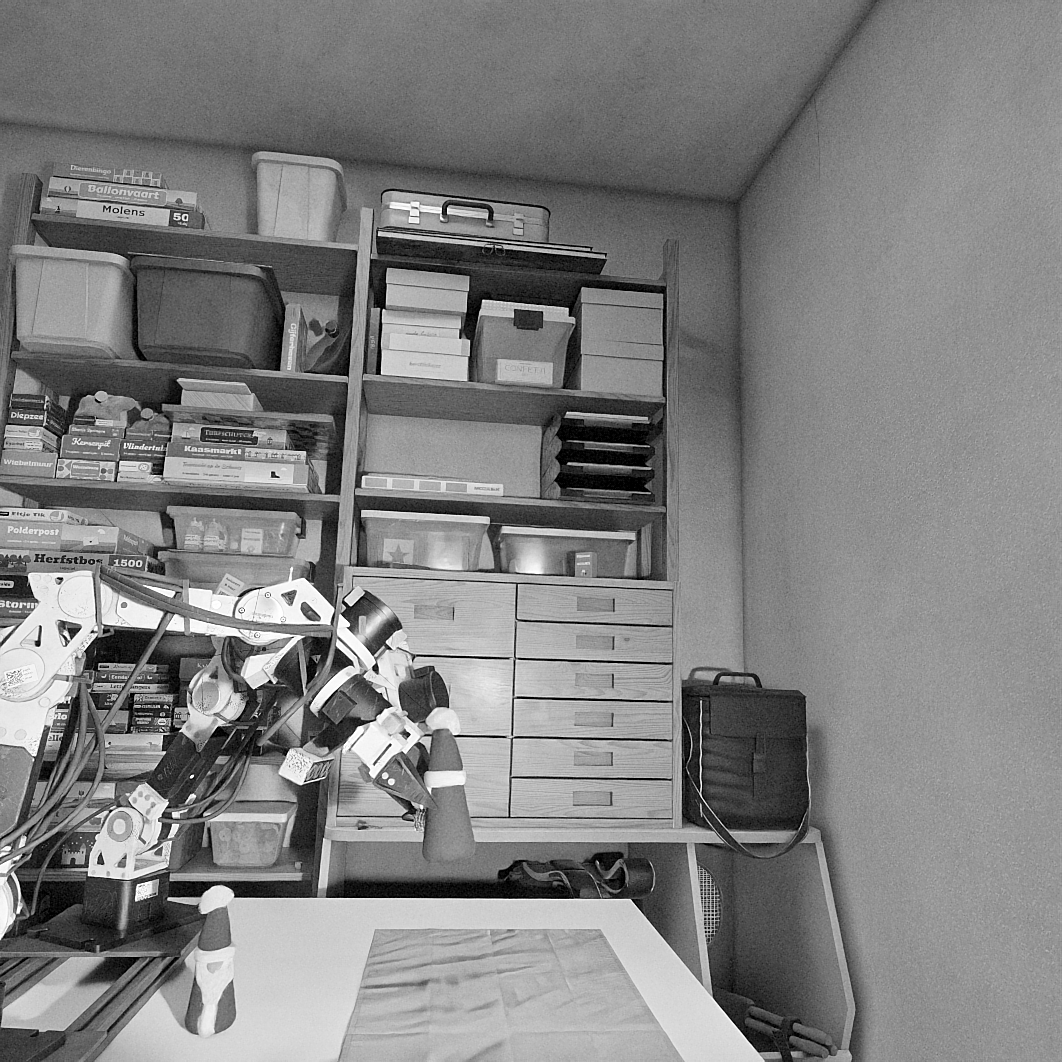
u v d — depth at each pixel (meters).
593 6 2.009
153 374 2.183
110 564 2.045
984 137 1.550
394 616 0.837
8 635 0.707
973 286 1.559
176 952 0.991
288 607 0.786
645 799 1.923
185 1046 0.827
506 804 1.878
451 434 2.543
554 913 1.328
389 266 2.307
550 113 2.397
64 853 1.938
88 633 0.723
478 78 2.264
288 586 0.789
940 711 1.589
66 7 2.062
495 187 2.700
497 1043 0.852
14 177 2.487
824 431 2.112
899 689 1.726
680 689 1.976
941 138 1.684
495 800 1.876
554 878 1.978
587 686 1.968
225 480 2.054
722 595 2.577
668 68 2.206
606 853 2.385
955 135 1.638
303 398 2.340
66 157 2.519
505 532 2.214
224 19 2.085
